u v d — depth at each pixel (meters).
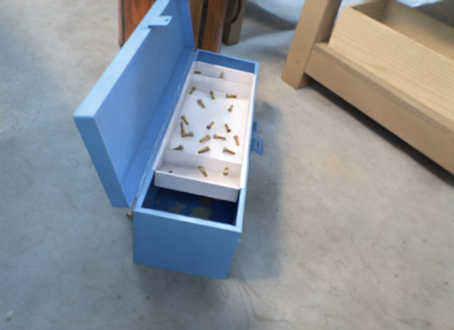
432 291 0.663
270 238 0.680
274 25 1.407
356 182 0.839
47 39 1.027
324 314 0.592
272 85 1.080
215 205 0.710
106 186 0.475
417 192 0.855
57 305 0.524
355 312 0.604
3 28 1.025
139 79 0.595
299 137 0.922
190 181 0.573
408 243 0.736
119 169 0.525
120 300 0.546
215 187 0.576
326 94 1.103
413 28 1.027
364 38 0.905
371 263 0.683
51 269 0.560
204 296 0.575
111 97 0.497
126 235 0.627
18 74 0.889
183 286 0.580
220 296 0.580
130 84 0.560
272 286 0.610
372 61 0.910
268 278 0.619
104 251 0.598
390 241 0.730
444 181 0.905
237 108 0.787
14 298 0.520
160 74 0.699
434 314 0.630
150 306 0.548
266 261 0.642
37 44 0.999
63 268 0.564
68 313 0.519
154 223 0.518
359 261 0.681
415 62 0.835
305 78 1.076
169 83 0.747
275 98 1.032
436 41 0.996
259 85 1.066
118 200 0.492
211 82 0.803
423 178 0.897
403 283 0.664
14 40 0.992
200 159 0.619
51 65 0.941
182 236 0.532
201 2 0.920
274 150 0.866
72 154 0.736
